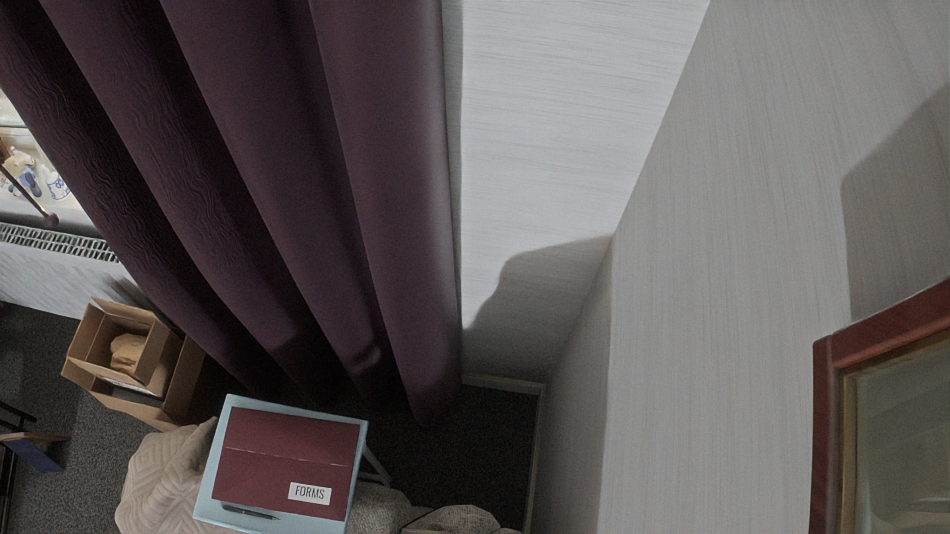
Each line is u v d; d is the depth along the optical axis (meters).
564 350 1.564
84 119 0.788
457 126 0.882
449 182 0.974
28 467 1.773
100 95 0.648
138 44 0.634
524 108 0.826
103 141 0.844
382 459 1.865
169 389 1.427
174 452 1.280
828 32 0.342
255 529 1.144
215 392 1.705
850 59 0.313
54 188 1.235
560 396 1.496
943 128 0.225
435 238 0.941
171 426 1.649
